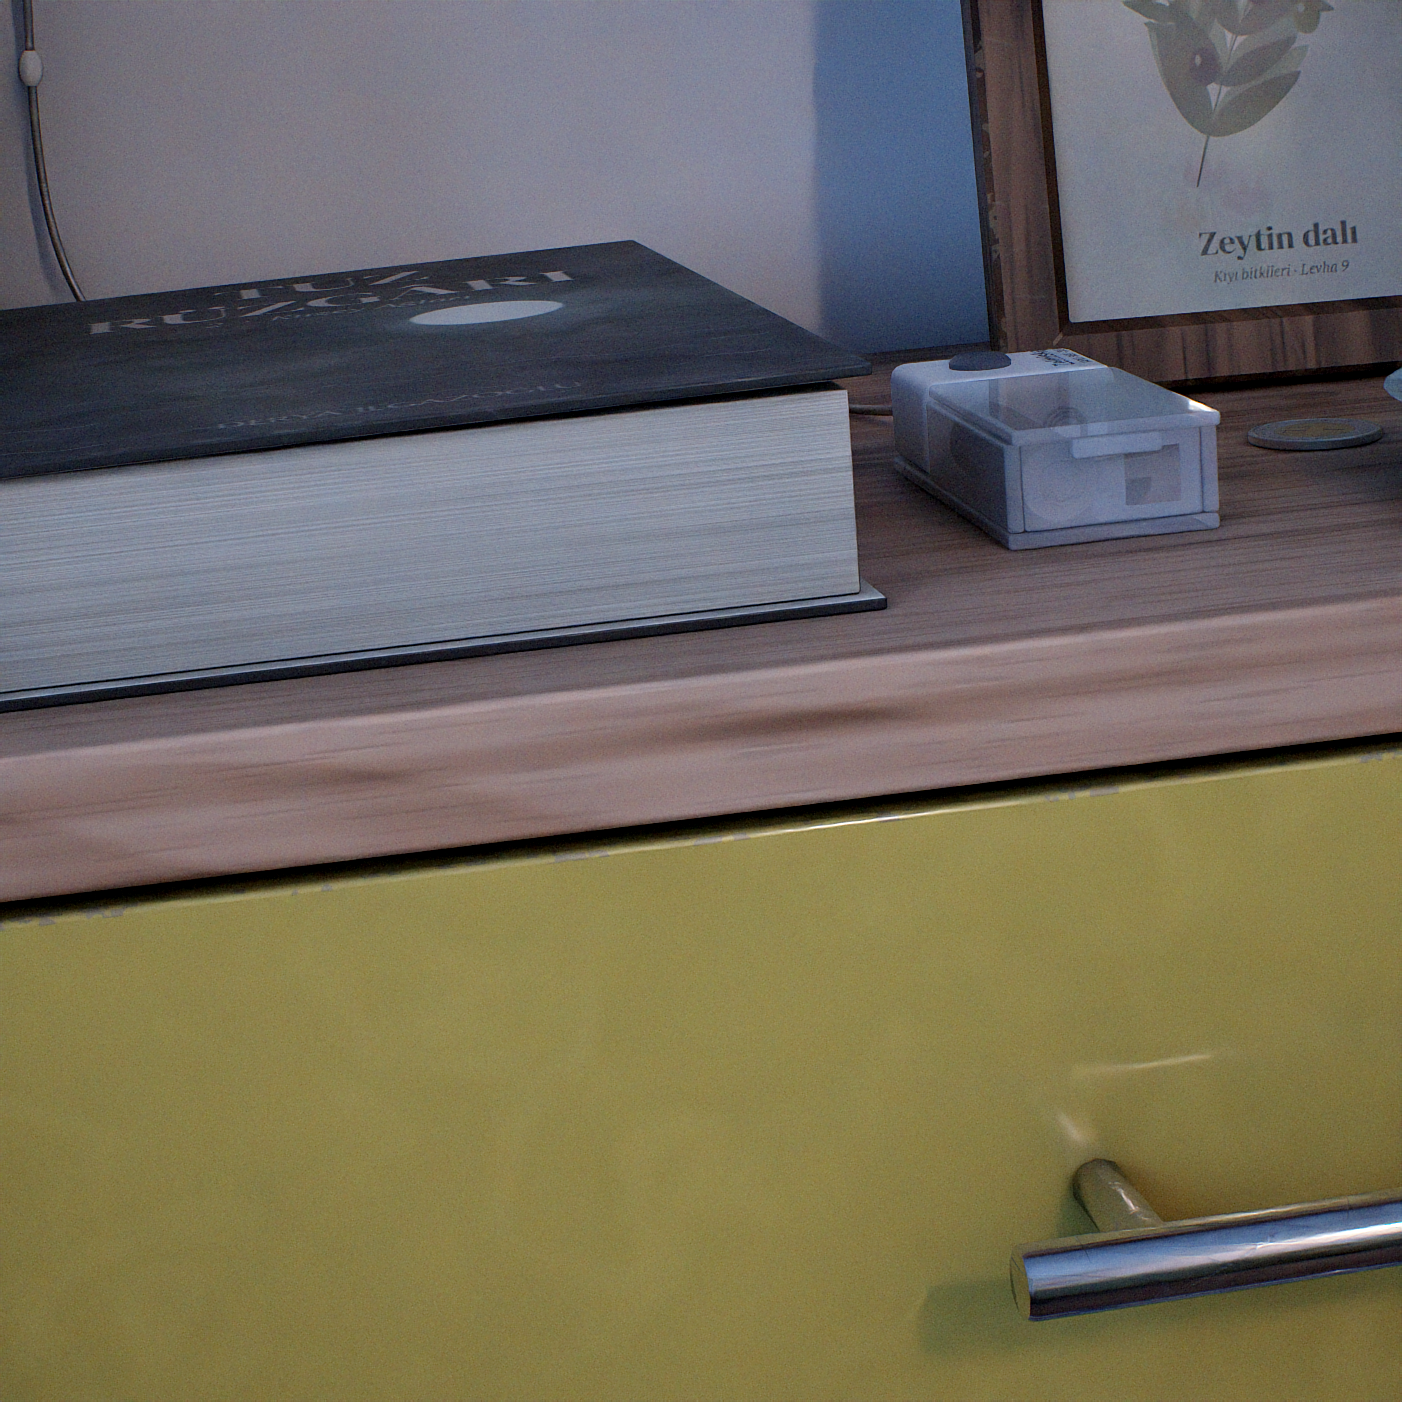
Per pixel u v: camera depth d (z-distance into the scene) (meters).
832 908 0.474
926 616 0.487
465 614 0.484
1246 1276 0.458
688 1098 0.477
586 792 0.461
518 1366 0.483
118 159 0.735
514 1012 0.469
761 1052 0.477
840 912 0.474
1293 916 0.487
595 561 0.486
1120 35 0.673
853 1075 0.481
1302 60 0.676
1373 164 0.679
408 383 0.507
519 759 0.458
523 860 0.464
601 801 0.461
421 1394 0.481
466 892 0.463
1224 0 0.675
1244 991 0.489
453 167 0.748
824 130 0.762
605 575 0.487
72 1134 0.462
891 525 0.560
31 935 0.453
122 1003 0.458
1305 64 0.676
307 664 0.479
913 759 0.468
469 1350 0.481
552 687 0.460
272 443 0.469
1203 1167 0.495
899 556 0.533
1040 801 0.475
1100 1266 0.454
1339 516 0.538
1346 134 0.678
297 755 0.452
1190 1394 0.504
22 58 0.712
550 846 0.468
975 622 0.480
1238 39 0.675
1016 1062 0.485
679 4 0.748
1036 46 0.666
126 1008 0.458
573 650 0.483
